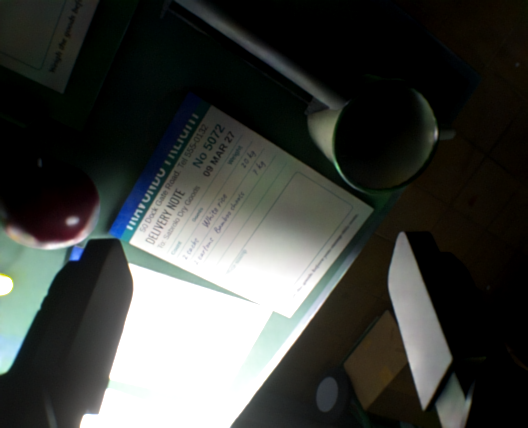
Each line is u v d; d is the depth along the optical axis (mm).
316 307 447
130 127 332
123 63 311
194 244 385
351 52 337
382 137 365
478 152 1250
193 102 330
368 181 315
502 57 1132
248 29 225
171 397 466
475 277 1470
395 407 1352
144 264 387
